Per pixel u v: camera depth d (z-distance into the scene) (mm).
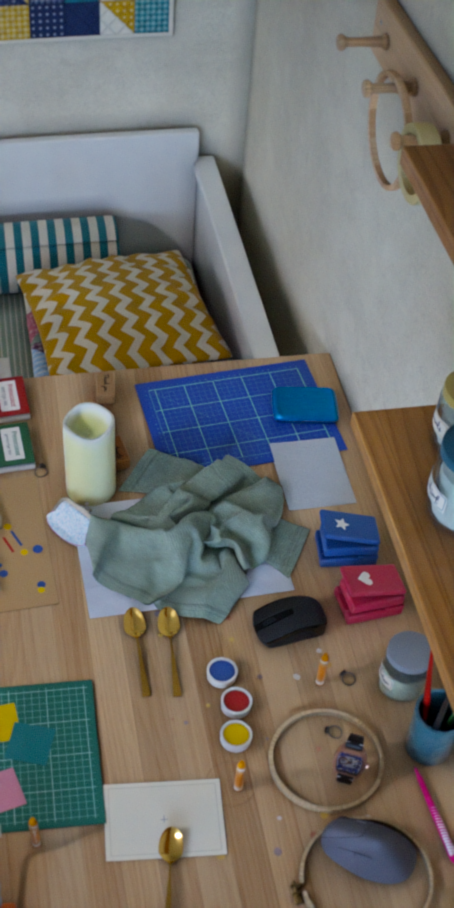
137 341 2214
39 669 1590
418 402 1636
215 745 1524
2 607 1656
